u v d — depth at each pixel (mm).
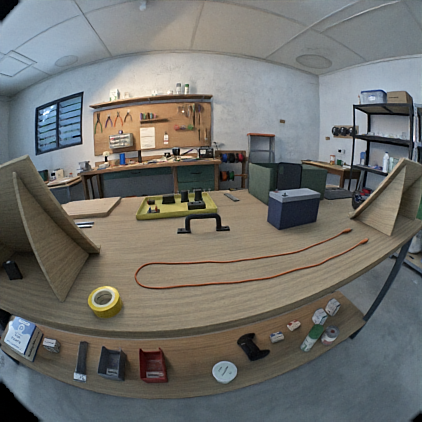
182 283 288
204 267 334
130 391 370
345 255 344
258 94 2521
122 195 2450
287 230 479
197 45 1894
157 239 429
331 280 276
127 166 1831
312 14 970
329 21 994
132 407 362
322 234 447
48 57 947
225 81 2334
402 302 830
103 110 1965
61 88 1595
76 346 485
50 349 364
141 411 356
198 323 209
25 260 243
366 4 484
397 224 463
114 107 2026
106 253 349
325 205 675
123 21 1007
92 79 1752
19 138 1508
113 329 174
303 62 2214
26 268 221
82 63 1554
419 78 853
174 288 274
